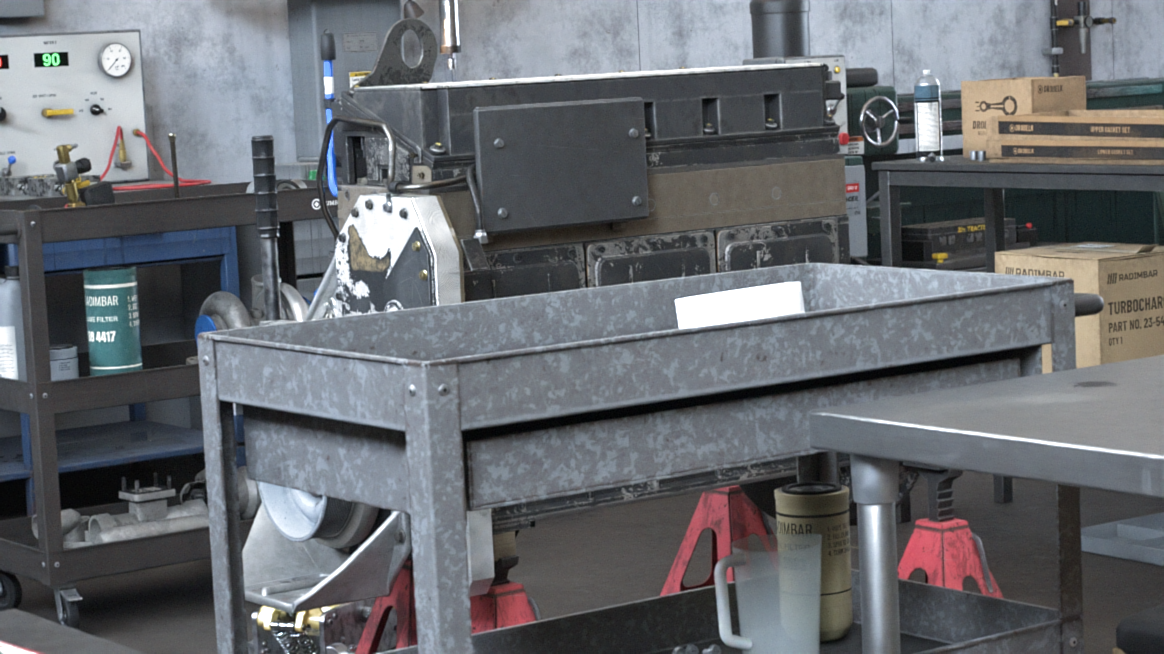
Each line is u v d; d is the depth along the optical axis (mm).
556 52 9304
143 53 8374
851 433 2826
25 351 5854
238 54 8572
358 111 4765
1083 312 3216
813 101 5079
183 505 6303
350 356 2747
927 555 5137
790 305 3245
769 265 5018
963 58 10450
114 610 6222
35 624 1963
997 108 6680
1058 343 3159
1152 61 11085
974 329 3081
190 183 7615
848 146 8413
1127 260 6300
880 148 8494
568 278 4746
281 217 6172
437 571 2660
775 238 5034
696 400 3297
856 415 2825
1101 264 6256
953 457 2702
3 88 7776
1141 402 2819
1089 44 10817
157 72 8407
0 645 1891
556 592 6186
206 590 6405
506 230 4605
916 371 3310
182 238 7610
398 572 4652
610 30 9436
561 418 3306
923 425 2736
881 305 2988
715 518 5665
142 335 8430
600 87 4782
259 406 2927
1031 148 6352
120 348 6006
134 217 5952
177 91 8452
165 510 6251
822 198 5106
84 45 7919
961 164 6505
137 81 8027
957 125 9162
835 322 2955
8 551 6051
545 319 3300
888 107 8503
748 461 2928
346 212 4808
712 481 5006
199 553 6099
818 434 2870
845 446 2836
